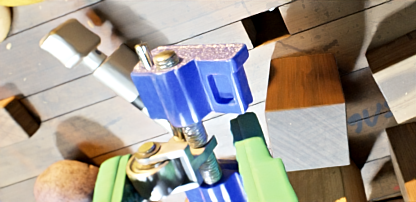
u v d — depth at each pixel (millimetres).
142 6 238
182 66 126
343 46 257
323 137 212
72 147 283
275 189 114
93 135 280
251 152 131
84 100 266
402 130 281
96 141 282
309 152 216
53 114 270
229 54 127
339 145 215
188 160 134
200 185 149
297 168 221
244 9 242
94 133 279
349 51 258
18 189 299
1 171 290
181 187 138
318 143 213
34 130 267
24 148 282
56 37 206
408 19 250
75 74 257
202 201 157
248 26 258
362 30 252
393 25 251
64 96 264
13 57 250
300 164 220
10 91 260
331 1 242
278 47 255
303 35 252
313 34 252
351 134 290
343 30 251
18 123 257
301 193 261
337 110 204
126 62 234
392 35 255
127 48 243
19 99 264
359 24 250
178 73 125
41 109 268
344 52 259
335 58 251
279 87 223
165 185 132
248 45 253
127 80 227
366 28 251
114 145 284
